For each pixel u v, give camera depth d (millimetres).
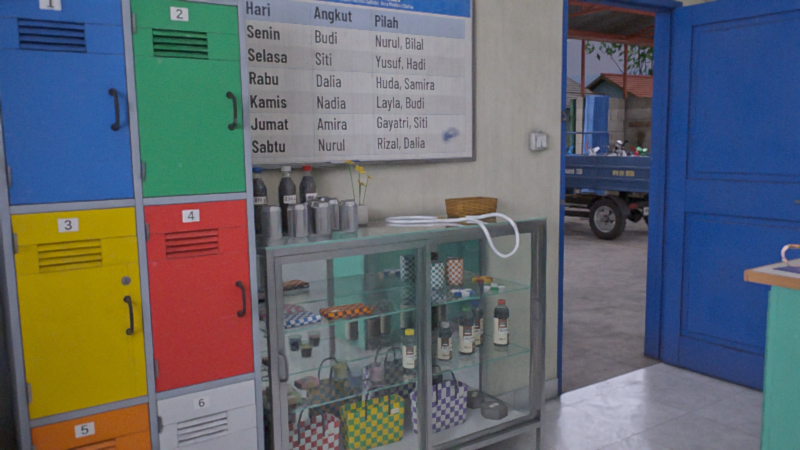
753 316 3439
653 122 3853
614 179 8297
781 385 2038
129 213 1772
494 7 2940
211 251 1908
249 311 1989
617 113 12677
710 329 3637
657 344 3944
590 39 12125
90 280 1735
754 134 3353
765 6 3251
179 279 1864
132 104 1750
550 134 3209
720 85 3472
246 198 1949
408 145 2740
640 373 3732
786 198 3251
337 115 2545
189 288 1882
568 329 4607
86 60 1679
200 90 1844
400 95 2694
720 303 3577
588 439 2928
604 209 8570
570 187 8920
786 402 2030
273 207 2141
